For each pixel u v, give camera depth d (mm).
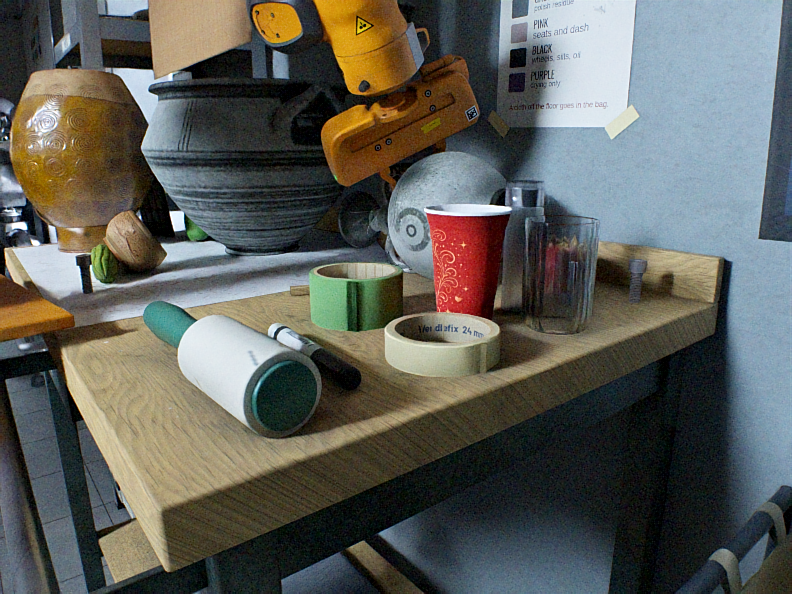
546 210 796
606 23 676
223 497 283
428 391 393
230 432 337
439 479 423
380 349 478
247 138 759
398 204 661
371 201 824
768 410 602
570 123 740
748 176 582
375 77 621
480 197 629
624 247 677
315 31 605
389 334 439
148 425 346
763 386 602
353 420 351
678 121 631
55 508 1702
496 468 464
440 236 501
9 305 529
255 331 363
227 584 317
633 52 658
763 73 554
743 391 620
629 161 686
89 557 1194
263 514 299
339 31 599
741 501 639
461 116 709
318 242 1043
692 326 581
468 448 437
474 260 496
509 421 416
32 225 5198
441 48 905
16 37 4980
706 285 606
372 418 354
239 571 320
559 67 739
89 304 629
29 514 362
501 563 986
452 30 880
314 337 510
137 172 958
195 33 870
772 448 604
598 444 787
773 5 535
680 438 689
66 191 899
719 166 604
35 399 2485
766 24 544
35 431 2191
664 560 730
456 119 708
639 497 662
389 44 602
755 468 621
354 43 600
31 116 872
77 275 785
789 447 589
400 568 1254
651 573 697
